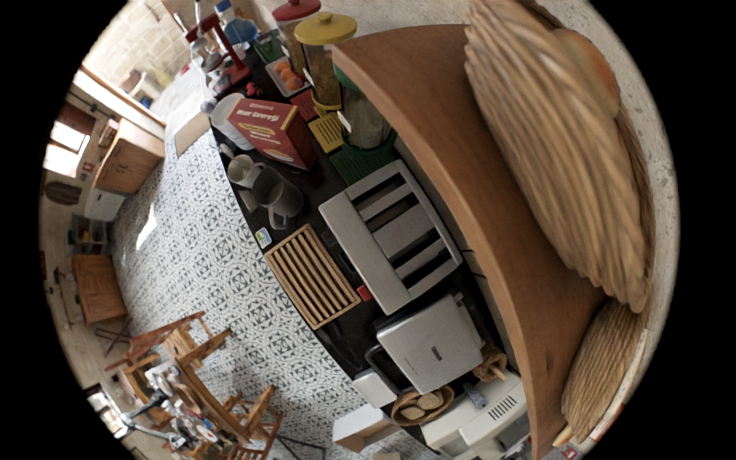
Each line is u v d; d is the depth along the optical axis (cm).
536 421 8.9
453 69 11.3
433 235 50.2
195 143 156.5
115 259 140.4
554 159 5.8
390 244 45.7
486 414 40.4
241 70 67.0
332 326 62.5
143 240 145.9
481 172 10.6
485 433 32.4
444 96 11.0
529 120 6.0
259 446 127.2
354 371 61.2
